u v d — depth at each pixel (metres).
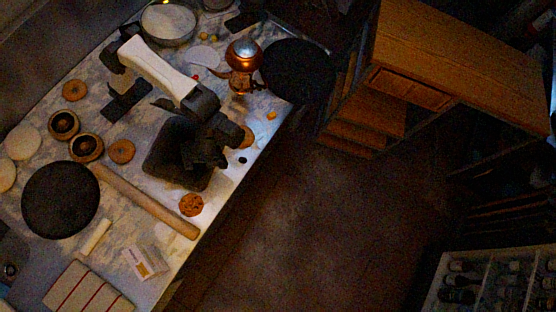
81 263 0.822
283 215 1.922
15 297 0.746
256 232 1.849
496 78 1.369
